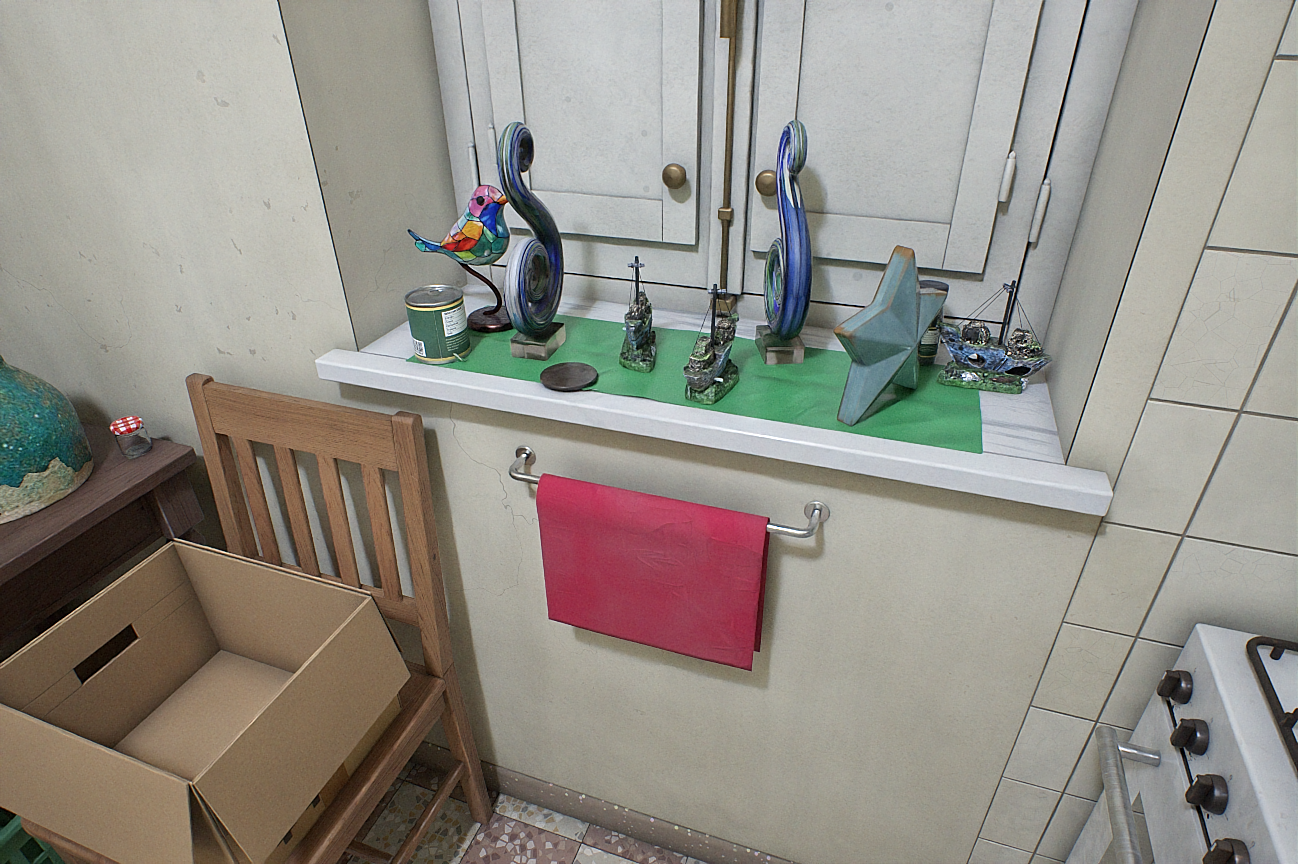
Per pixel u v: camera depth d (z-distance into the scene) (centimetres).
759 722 114.0
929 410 87.3
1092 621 85.7
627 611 101.1
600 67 99.5
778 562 97.1
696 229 106.3
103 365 124.1
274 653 116.8
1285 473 70.7
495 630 124.4
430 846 140.1
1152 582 80.8
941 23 84.5
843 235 99.5
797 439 82.4
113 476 114.4
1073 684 91.0
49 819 85.5
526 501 106.8
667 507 91.1
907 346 81.7
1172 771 76.7
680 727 121.0
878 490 86.8
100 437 124.5
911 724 103.7
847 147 94.4
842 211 98.5
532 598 117.1
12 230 114.8
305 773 89.4
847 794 115.7
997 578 87.4
